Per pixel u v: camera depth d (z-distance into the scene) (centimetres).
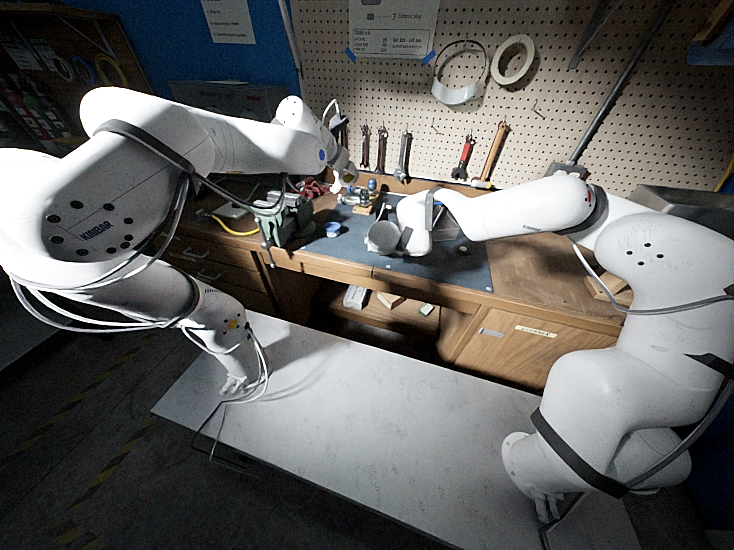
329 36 82.2
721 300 22.7
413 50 78.0
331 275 83.8
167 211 25.7
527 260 77.7
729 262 21.8
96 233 21.0
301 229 81.7
